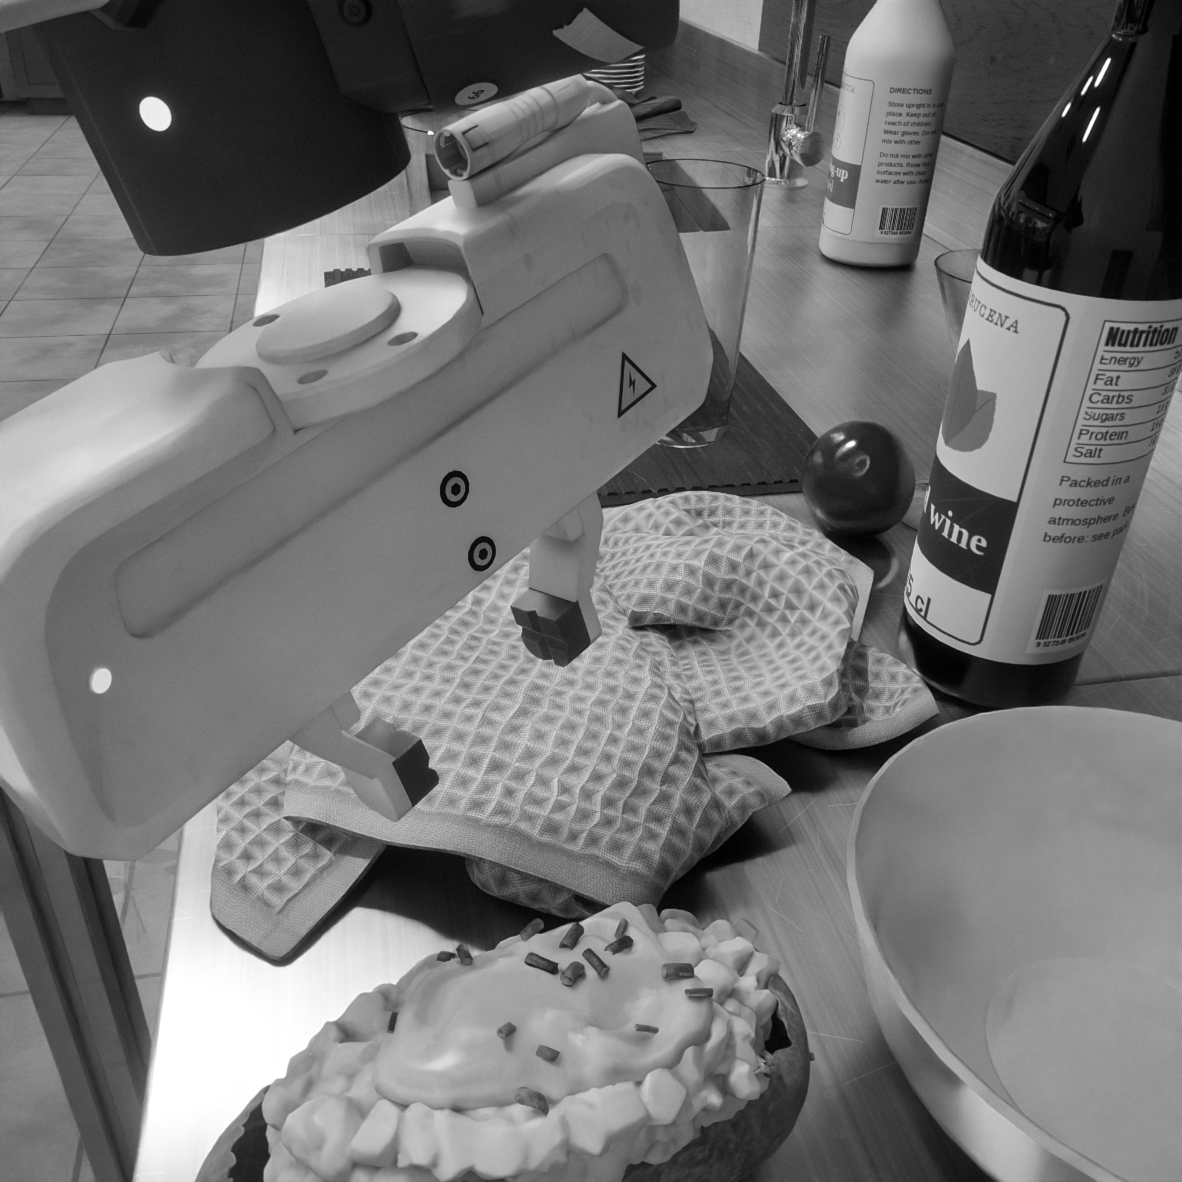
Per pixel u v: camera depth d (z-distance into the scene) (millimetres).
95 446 193
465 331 229
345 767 257
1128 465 399
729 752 419
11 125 5646
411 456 241
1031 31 893
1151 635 509
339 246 973
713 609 463
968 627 440
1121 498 407
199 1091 304
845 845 391
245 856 361
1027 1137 233
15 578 179
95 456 190
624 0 192
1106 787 358
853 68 911
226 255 3952
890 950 320
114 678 202
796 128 1167
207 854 376
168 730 213
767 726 413
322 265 926
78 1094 654
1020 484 404
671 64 1841
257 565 219
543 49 197
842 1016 332
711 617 464
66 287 3598
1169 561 567
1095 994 335
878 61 892
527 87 210
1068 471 396
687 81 1764
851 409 715
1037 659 439
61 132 5553
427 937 350
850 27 1202
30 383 2944
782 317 860
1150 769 353
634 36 201
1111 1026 325
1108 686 475
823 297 906
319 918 350
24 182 4701
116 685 203
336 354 225
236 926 345
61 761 195
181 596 211
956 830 353
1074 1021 326
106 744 203
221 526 214
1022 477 402
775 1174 290
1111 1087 309
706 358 305
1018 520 410
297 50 190
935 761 340
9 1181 1184
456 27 189
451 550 254
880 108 906
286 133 194
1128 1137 296
